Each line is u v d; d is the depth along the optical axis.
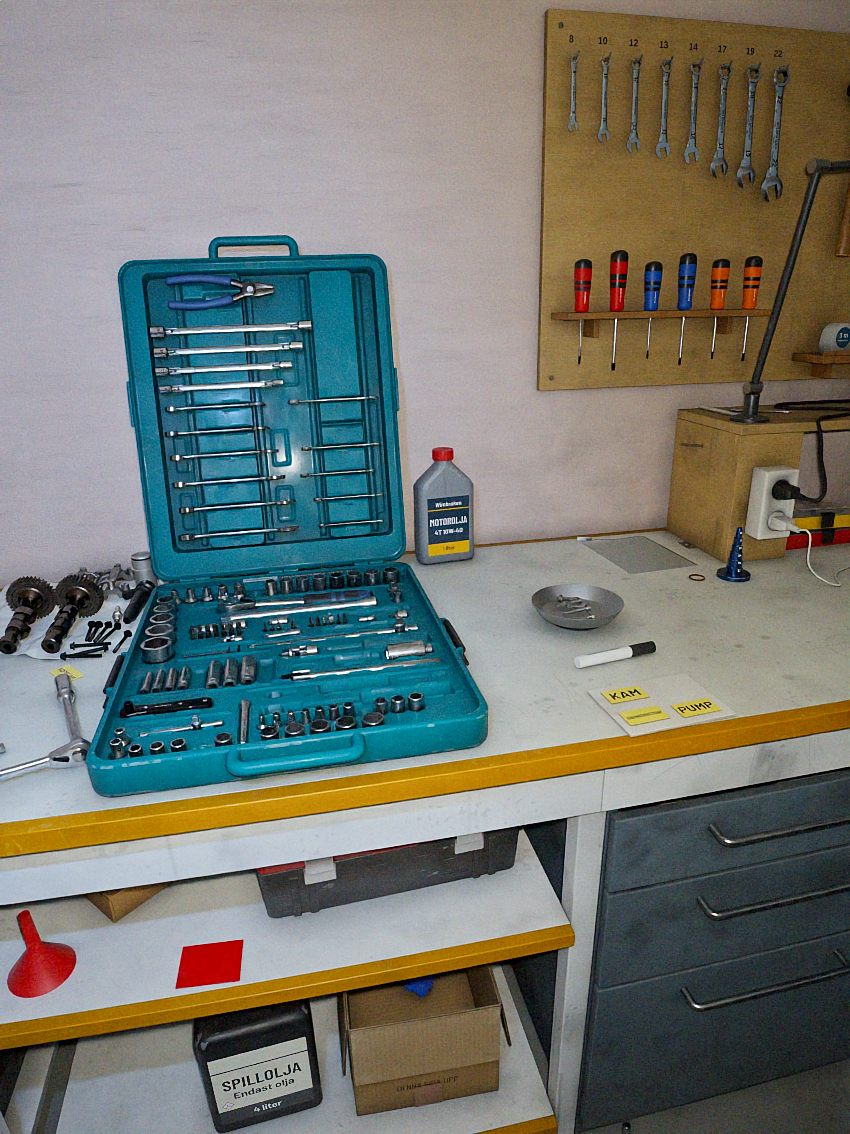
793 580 1.287
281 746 0.773
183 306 1.186
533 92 1.246
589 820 0.942
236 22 1.123
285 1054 1.115
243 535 1.265
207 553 1.252
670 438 1.535
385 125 1.219
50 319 1.221
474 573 1.367
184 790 0.770
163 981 0.930
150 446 1.209
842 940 1.119
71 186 1.158
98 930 1.011
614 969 1.028
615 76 1.247
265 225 1.238
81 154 1.145
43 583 1.189
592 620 1.077
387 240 1.286
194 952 0.971
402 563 1.307
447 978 1.415
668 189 1.335
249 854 0.827
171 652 1.003
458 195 1.282
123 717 0.857
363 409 1.299
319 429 1.292
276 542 1.300
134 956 0.968
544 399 1.449
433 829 0.867
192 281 1.185
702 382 1.486
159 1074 1.242
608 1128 1.236
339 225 1.261
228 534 1.258
